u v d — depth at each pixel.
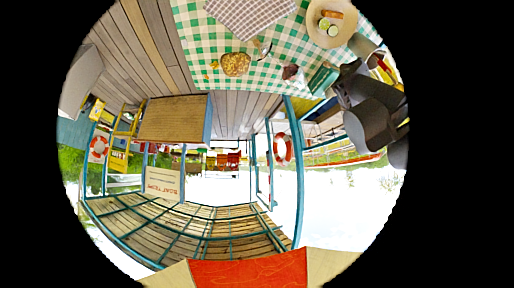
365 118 0.054
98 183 4.924
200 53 0.273
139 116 1.333
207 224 2.140
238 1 0.096
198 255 0.959
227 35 0.218
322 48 0.195
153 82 1.117
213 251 1.113
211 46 0.252
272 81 0.400
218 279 0.240
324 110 2.322
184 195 1.010
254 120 2.460
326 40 0.155
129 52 0.559
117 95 1.123
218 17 0.134
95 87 0.695
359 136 0.067
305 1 0.077
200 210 3.023
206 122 1.366
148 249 0.660
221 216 2.716
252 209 2.938
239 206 3.479
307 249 0.388
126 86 1.014
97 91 0.795
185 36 0.203
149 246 0.727
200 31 0.197
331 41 0.149
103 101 1.106
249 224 2.078
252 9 0.111
